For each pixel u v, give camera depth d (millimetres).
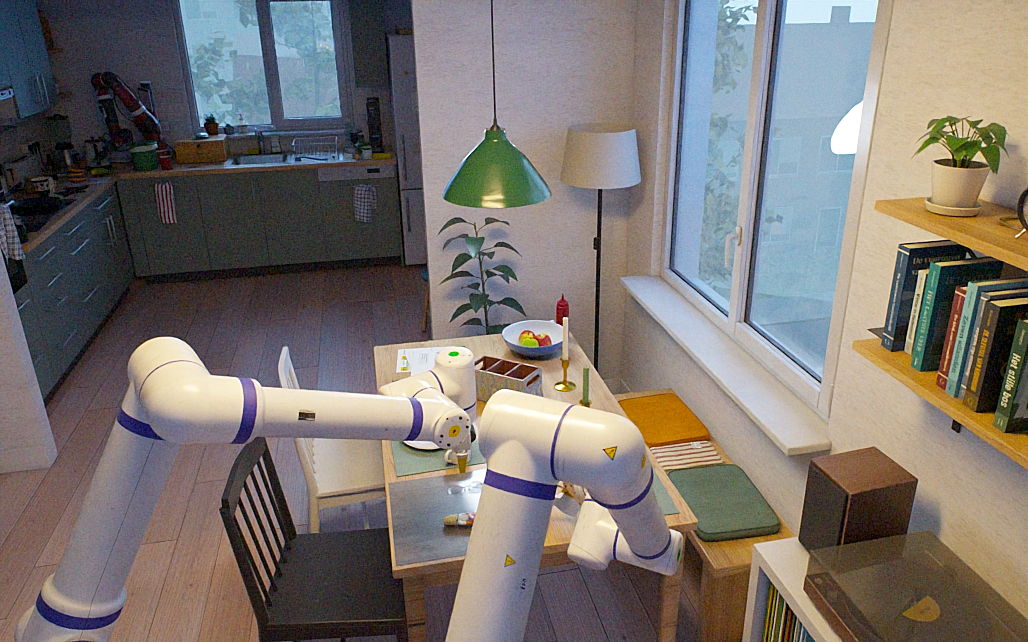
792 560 1971
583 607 2862
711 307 3221
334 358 4851
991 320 1440
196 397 1386
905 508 1879
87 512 1503
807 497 1959
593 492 1324
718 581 2566
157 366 1458
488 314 3992
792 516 2616
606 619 2806
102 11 5819
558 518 2169
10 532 3296
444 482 2332
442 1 3395
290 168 5940
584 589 2949
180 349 1532
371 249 6357
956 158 1500
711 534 2508
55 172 5480
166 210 5829
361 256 6359
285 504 2500
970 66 1689
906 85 1890
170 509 3433
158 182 5801
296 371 4687
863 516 1844
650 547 1609
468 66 3520
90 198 5053
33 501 3496
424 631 2107
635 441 1272
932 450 1917
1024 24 1545
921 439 1953
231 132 6290
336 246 6282
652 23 3418
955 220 1535
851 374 2217
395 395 1834
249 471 2292
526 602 1300
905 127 1906
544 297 4029
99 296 5166
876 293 2074
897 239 1973
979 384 1483
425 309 5124
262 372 4679
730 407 3005
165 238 5958
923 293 1685
